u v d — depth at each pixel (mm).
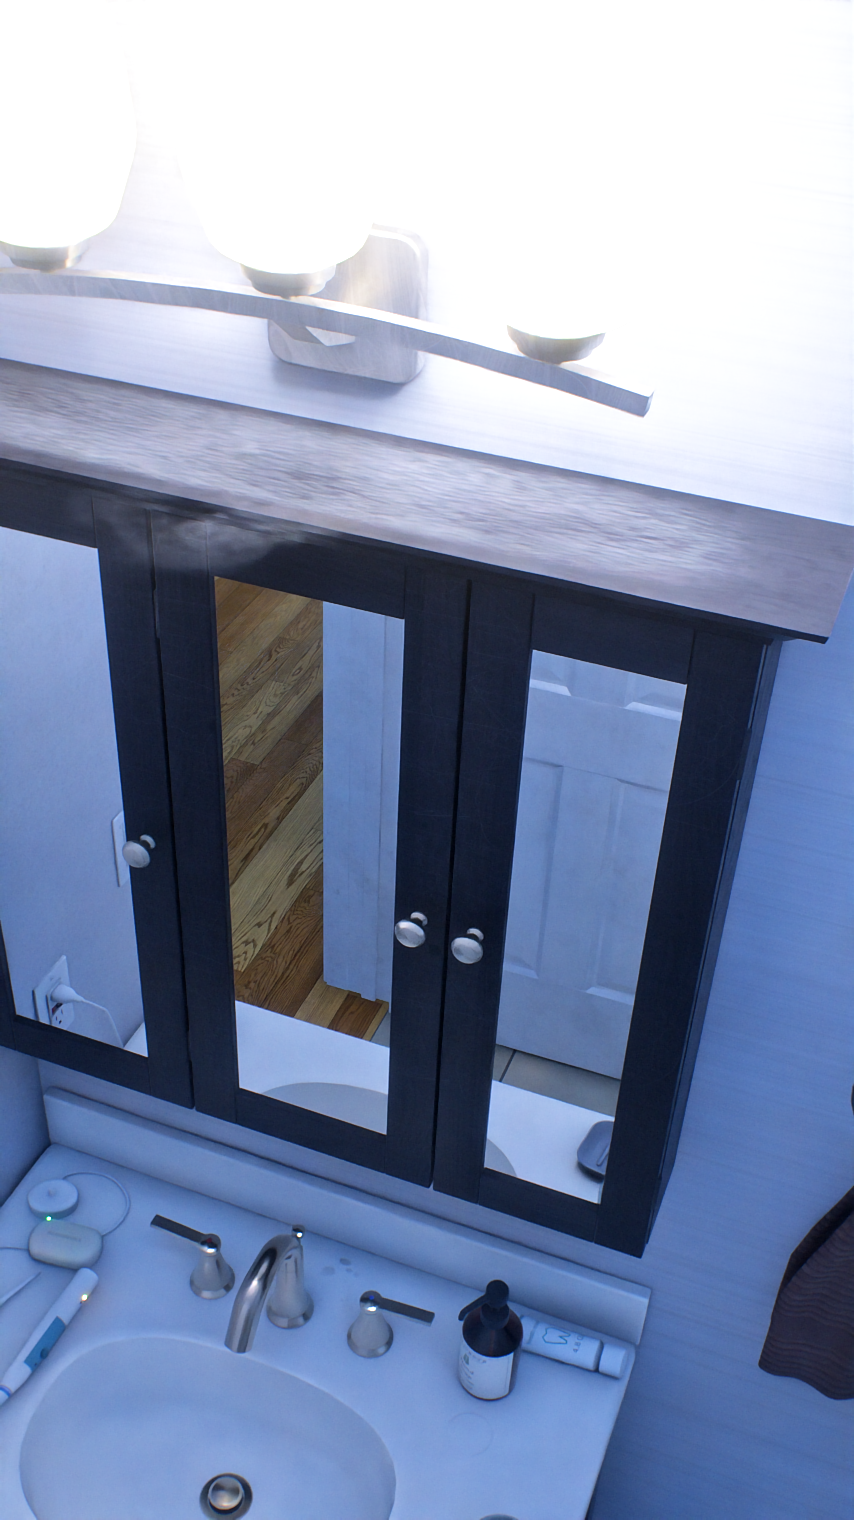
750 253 1090
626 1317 1778
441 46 1088
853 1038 1454
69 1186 1930
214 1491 1760
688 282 1117
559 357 1036
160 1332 1792
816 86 1015
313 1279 1858
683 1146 1618
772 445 1162
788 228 1071
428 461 1233
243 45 958
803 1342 1597
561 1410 1732
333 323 1101
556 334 1005
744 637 1105
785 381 1132
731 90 1035
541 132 917
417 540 1123
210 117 986
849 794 1307
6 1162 1947
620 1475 2003
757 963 1446
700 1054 1536
